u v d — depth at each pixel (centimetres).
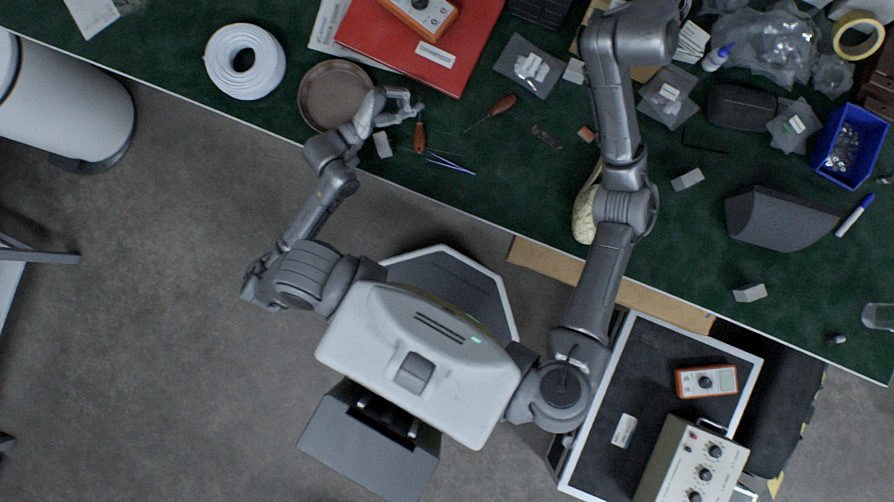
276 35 135.8
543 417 92.4
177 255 216.7
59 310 218.0
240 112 135.6
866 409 205.0
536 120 132.9
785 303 129.4
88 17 137.8
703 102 131.5
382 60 132.0
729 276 130.1
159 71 136.7
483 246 212.4
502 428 210.1
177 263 216.6
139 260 217.2
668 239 130.9
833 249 129.3
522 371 93.6
